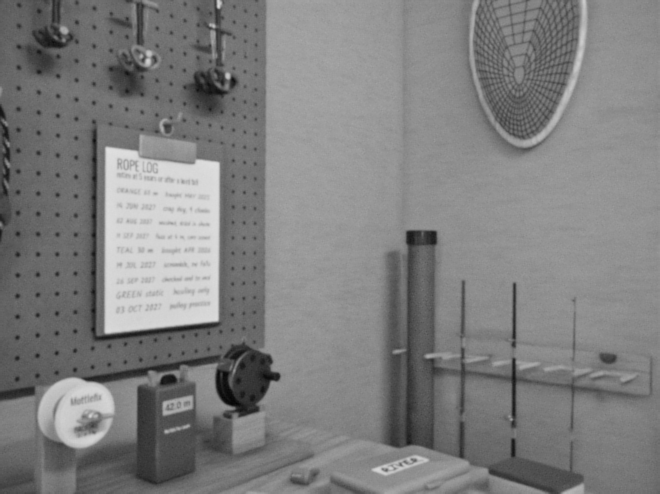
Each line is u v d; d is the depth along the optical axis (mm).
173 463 779
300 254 1248
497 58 1319
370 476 748
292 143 1228
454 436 1444
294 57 1231
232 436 870
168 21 974
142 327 925
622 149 1227
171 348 982
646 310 1201
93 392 696
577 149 1279
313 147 1276
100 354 889
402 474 756
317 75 1284
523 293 1346
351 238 1375
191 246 993
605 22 1247
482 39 1404
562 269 1297
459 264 1437
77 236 862
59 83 841
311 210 1273
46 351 830
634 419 1213
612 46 1239
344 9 1351
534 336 1332
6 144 759
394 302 1507
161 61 965
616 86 1234
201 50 1024
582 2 1235
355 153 1384
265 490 796
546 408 1316
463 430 1340
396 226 1511
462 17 1433
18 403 826
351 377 1378
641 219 1206
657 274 1190
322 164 1298
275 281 1194
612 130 1238
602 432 1249
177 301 973
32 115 813
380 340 1463
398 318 1520
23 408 831
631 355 1204
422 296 1376
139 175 919
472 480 834
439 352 1446
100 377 916
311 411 1277
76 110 860
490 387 1391
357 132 1390
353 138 1379
